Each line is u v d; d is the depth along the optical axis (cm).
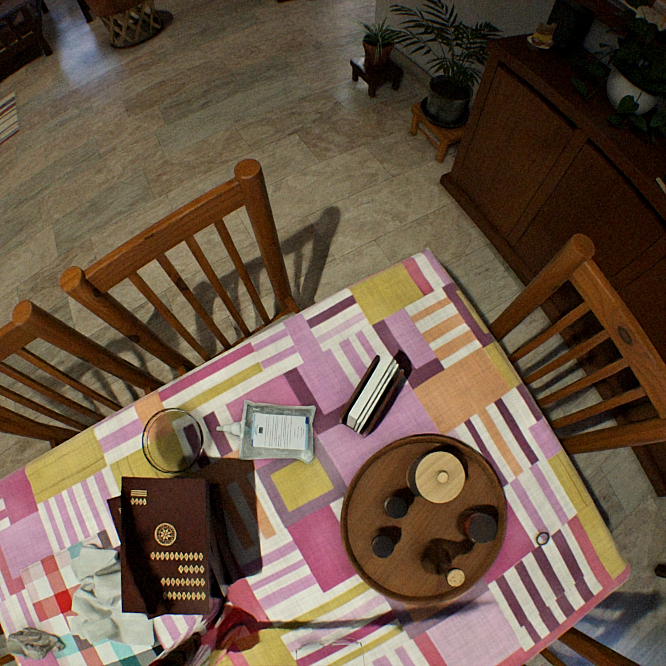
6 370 73.5
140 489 54.8
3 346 67.1
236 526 76.5
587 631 126.1
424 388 85.8
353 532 74.9
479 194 179.0
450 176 191.8
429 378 86.5
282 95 225.5
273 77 232.8
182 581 50.5
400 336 89.8
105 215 196.5
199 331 172.8
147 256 75.3
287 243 187.0
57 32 289.4
